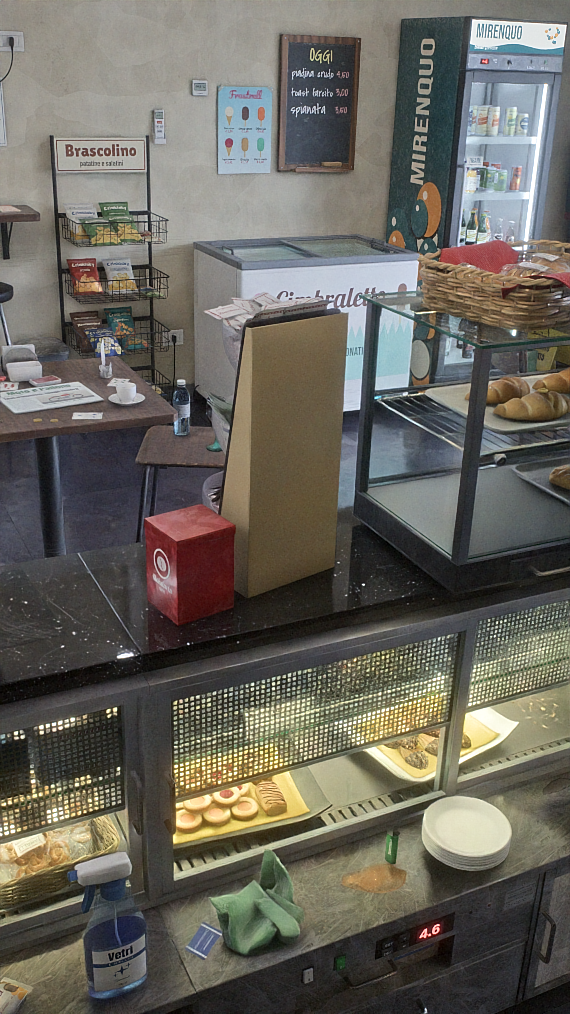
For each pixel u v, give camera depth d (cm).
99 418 305.3
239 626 161.5
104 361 357.5
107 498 436.5
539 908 187.3
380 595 172.4
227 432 166.9
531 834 188.8
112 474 461.7
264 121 522.8
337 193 557.8
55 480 337.2
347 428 529.8
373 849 183.9
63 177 491.2
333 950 165.2
